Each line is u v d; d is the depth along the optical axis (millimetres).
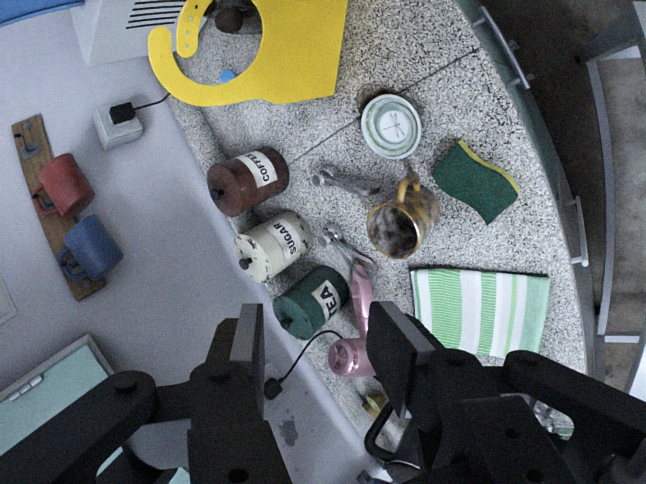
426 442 65
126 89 626
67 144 520
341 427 811
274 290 761
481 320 497
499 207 390
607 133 700
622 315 1010
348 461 795
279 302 631
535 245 399
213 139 740
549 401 53
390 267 589
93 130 563
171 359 584
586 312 656
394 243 479
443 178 424
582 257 435
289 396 737
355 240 614
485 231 443
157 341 575
